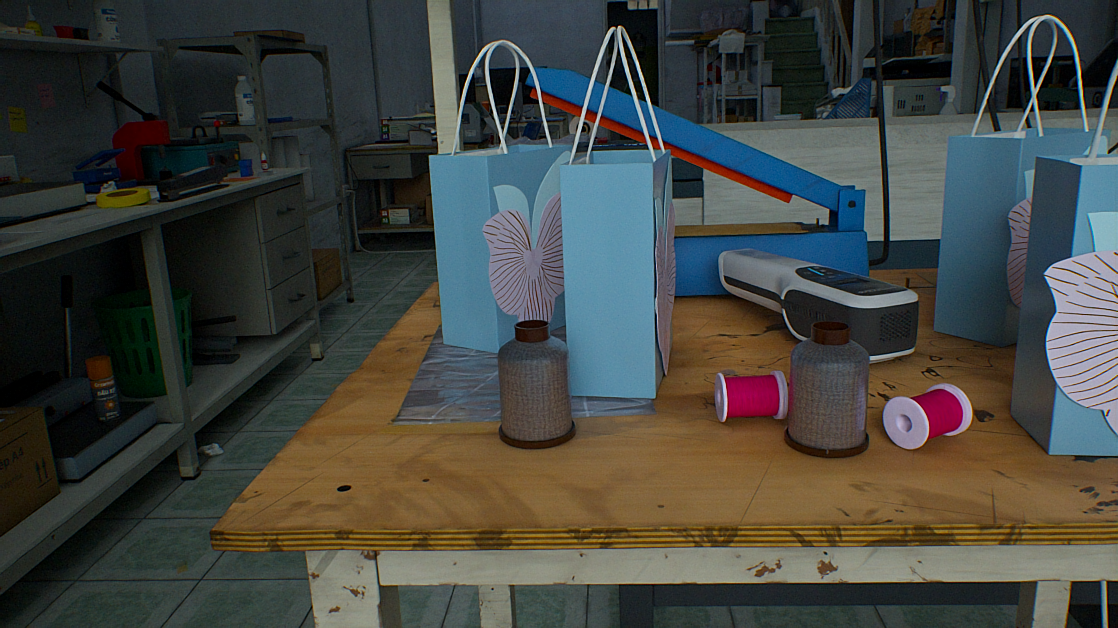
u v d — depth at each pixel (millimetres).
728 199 1172
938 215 1164
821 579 472
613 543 439
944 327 738
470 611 1831
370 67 6691
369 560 482
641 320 600
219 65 4111
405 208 6202
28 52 2764
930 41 8675
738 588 1494
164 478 2543
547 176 759
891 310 646
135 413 2350
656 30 14383
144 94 3371
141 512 2336
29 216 2126
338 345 3838
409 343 775
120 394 2742
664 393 624
